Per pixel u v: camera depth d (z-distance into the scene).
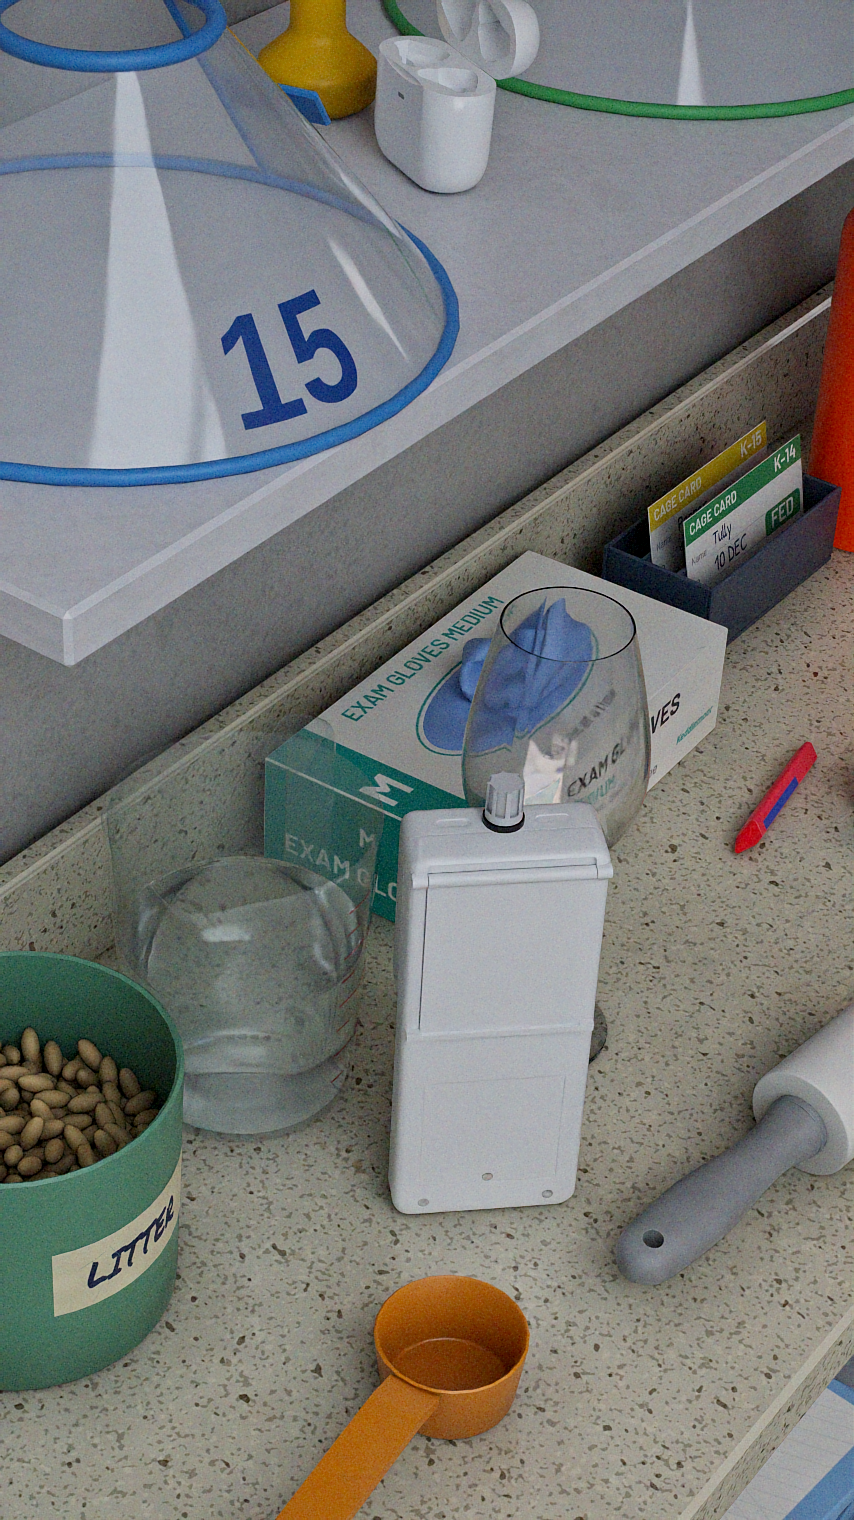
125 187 0.857
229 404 0.863
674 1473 1.085
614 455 1.562
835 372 1.584
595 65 1.101
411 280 0.931
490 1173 1.178
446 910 1.084
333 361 0.884
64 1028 1.152
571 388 1.537
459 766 1.342
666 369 1.626
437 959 1.099
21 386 0.854
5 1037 1.155
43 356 0.854
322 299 0.886
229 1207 1.189
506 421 1.490
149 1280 1.106
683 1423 1.105
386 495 1.416
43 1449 1.080
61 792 1.277
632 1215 1.196
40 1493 1.063
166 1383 1.109
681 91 1.097
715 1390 1.119
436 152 1.015
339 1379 1.115
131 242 0.856
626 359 1.578
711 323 1.652
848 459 1.603
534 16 1.006
